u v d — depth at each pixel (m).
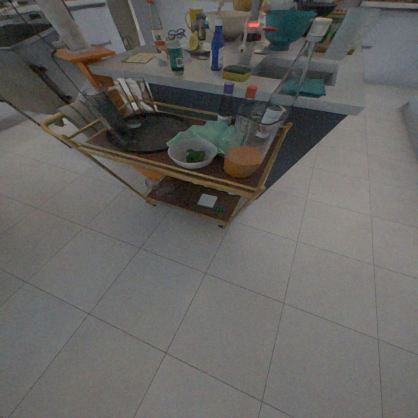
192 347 0.772
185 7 2.419
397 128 1.852
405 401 0.679
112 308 0.858
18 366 0.732
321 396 0.685
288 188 1.335
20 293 0.895
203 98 0.543
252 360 0.747
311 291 0.909
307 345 0.778
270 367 0.734
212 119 0.619
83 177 1.393
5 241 1.064
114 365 0.735
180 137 0.451
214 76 0.512
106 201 1.251
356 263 0.997
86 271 0.962
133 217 1.172
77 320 0.828
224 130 0.504
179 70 0.499
